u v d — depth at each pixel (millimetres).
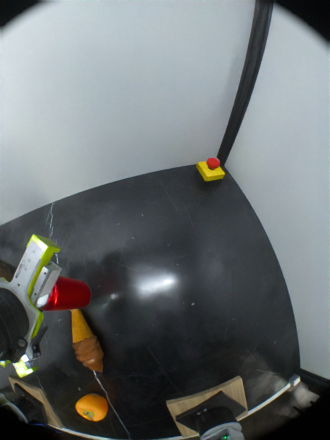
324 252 134
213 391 121
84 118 218
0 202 281
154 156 382
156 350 204
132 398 127
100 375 160
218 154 421
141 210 371
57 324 220
